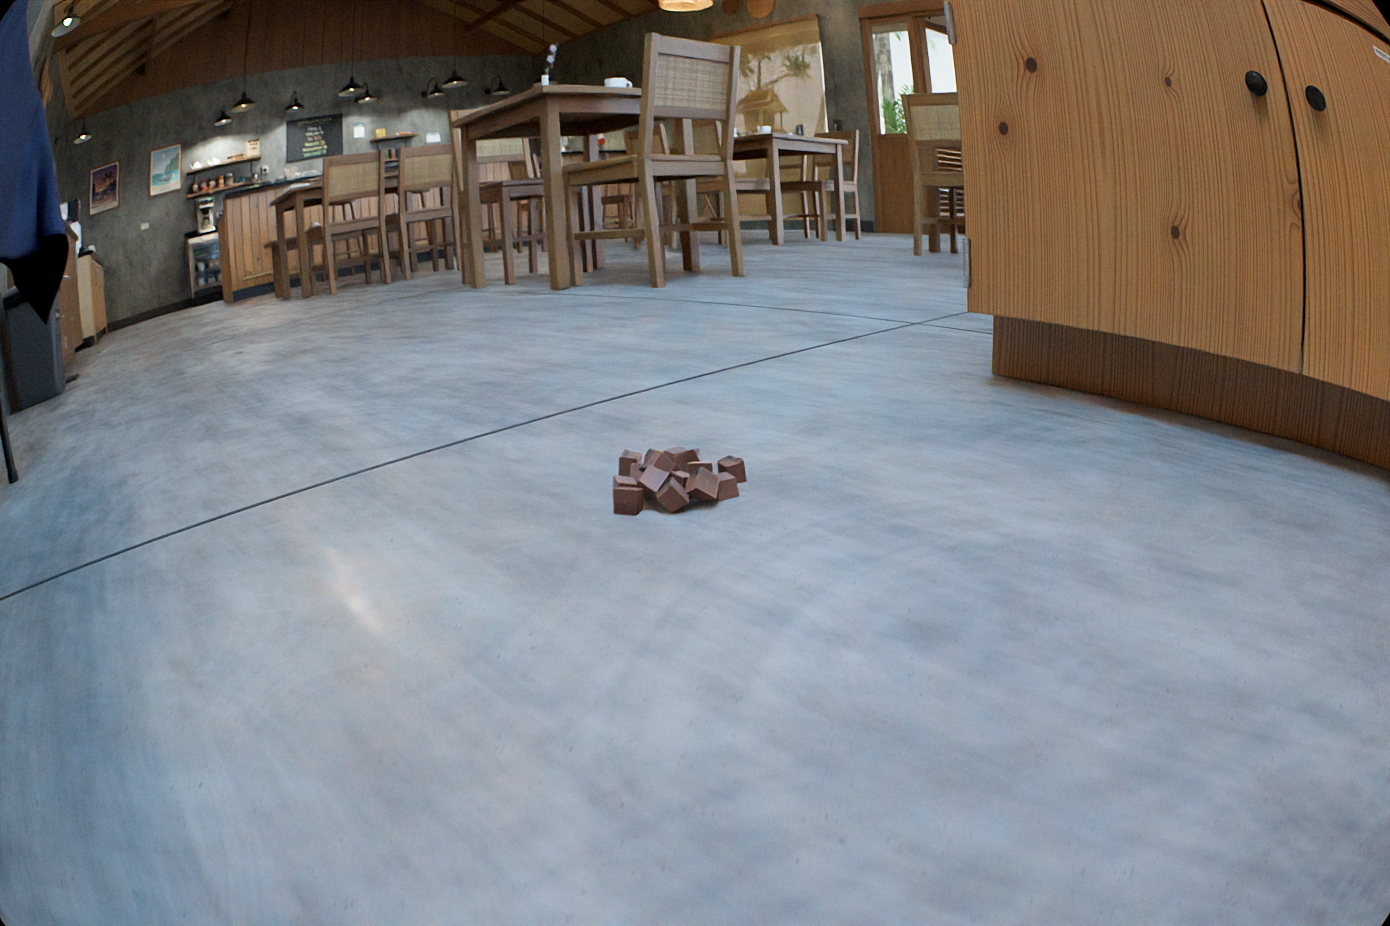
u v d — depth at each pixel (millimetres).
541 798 314
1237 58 534
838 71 6535
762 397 971
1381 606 336
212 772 305
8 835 181
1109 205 759
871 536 561
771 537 571
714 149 4297
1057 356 963
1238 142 588
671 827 295
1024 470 672
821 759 332
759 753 340
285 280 4620
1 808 199
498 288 2875
